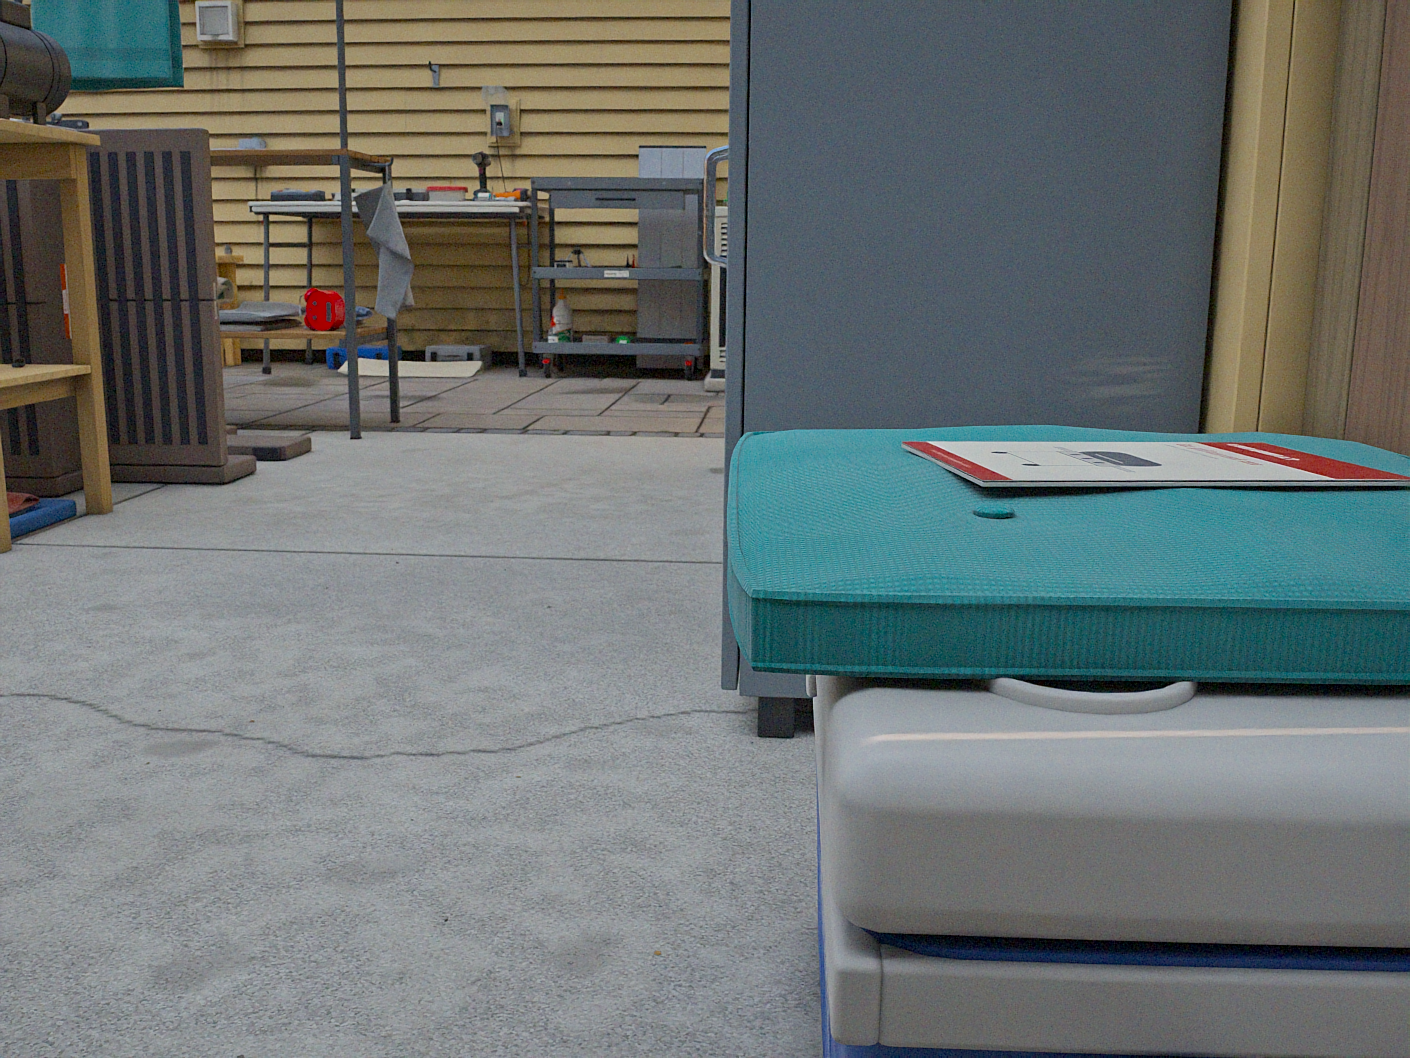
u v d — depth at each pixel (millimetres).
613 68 5779
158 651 1652
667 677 1579
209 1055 813
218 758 1302
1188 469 612
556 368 5981
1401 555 474
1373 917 374
